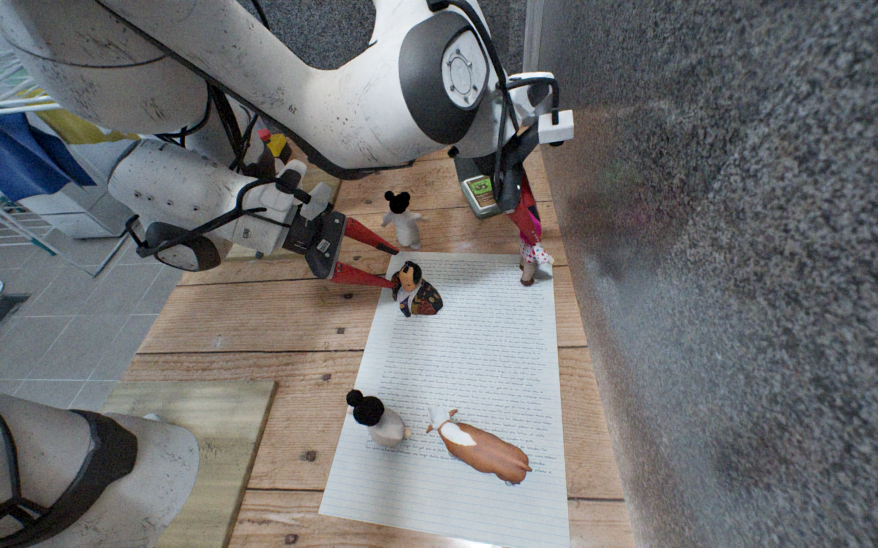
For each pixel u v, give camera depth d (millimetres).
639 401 343
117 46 248
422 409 481
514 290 579
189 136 432
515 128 364
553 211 678
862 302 137
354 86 272
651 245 303
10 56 1418
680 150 254
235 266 692
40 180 1316
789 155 166
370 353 542
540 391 476
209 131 424
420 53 242
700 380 243
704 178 228
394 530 403
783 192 170
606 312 423
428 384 501
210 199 391
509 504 404
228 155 470
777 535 184
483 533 391
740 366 204
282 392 521
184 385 531
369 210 745
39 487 306
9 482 287
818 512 160
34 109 1035
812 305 158
